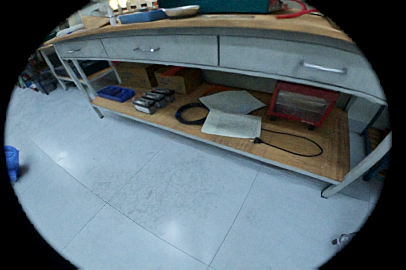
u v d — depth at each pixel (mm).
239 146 789
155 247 659
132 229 722
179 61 559
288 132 829
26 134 1366
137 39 564
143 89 1319
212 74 1280
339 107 979
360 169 515
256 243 639
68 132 1310
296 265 551
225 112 991
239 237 665
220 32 416
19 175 958
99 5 1165
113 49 663
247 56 437
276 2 406
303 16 407
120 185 903
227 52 455
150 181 908
